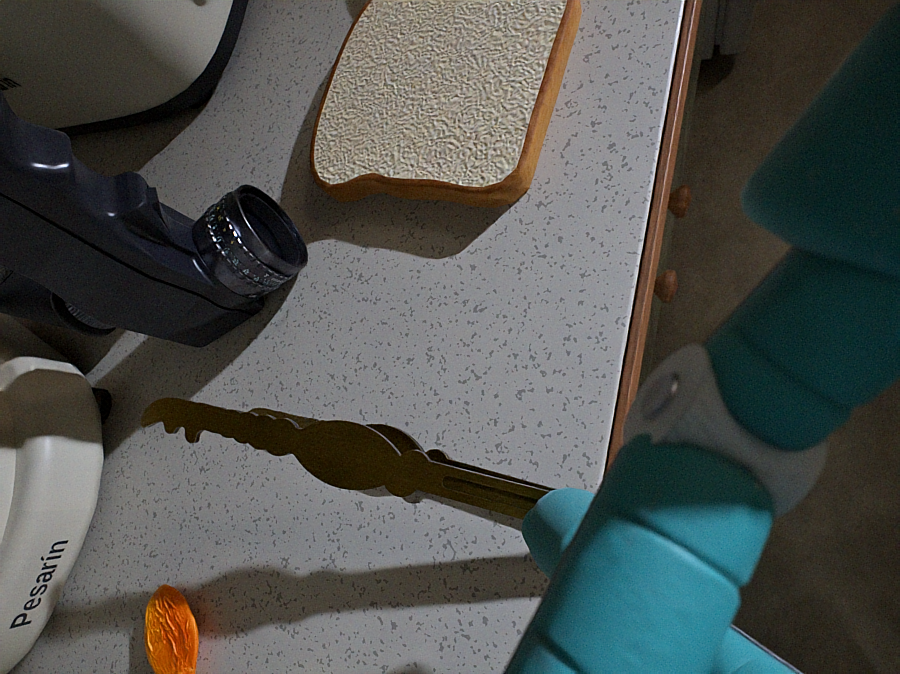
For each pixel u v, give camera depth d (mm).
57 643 249
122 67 262
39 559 227
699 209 1033
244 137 277
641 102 187
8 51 257
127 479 255
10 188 145
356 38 239
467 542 177
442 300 203
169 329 222
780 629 833
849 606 804
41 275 177
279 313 238
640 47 192
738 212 1001
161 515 240
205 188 281
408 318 208
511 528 172
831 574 822
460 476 158
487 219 203
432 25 221
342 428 166
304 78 267
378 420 203
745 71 1057
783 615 835
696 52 779
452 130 204
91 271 181
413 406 198
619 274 176
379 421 203
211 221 204
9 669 243
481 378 189
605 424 167
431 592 179
